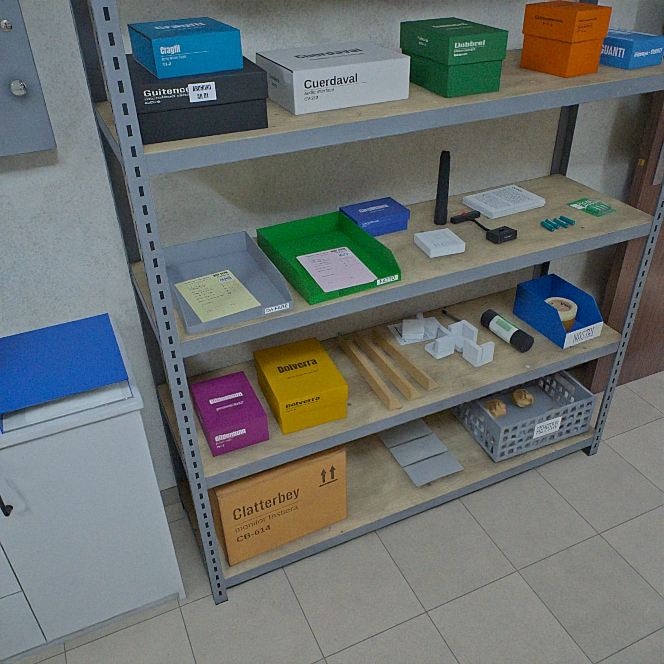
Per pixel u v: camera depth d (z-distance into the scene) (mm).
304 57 1449
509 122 2057
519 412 2463
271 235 1801
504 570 2021
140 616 1922
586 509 2213
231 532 1868
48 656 1826
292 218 1906
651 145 2114
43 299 1718
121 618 1908
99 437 1516
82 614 1787
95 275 1744
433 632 1856
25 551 1594
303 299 1573
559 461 2403
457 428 2420
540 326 2169
